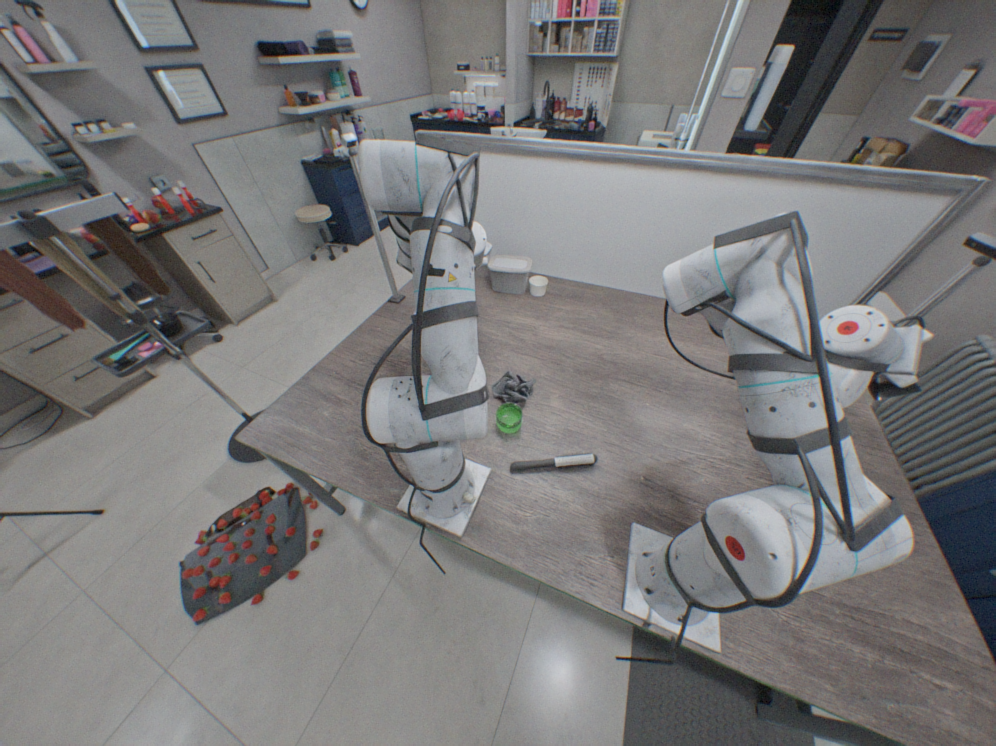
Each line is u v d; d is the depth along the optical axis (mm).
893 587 677
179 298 2445
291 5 2514
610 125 3720
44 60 1583
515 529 770
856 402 1025
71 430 1842
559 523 778
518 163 1282
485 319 1348
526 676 1113
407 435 512
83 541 1425
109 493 1579
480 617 1230
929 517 973
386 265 1316
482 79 3928
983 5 1918
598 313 1370
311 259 3225
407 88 3865
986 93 1735
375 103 3521
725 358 1172
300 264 3203
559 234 1425
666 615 628
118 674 1118
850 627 632
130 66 1885
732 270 459
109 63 1811
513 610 1245
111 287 1110
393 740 1011
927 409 1426
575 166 1213
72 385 1780
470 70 3833
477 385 514
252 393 2028
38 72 1539
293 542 1382
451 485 692
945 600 659
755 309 427
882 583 683
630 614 653
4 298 1491
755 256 435
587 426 972
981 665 588
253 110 2518
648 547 713
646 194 1189
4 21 1487
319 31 2709
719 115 1270
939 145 1946
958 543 888
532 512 797
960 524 897
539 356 1188
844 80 2810
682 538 557
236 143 2475
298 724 1036
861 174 925
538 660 1142
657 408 1017
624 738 1008
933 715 545
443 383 506
